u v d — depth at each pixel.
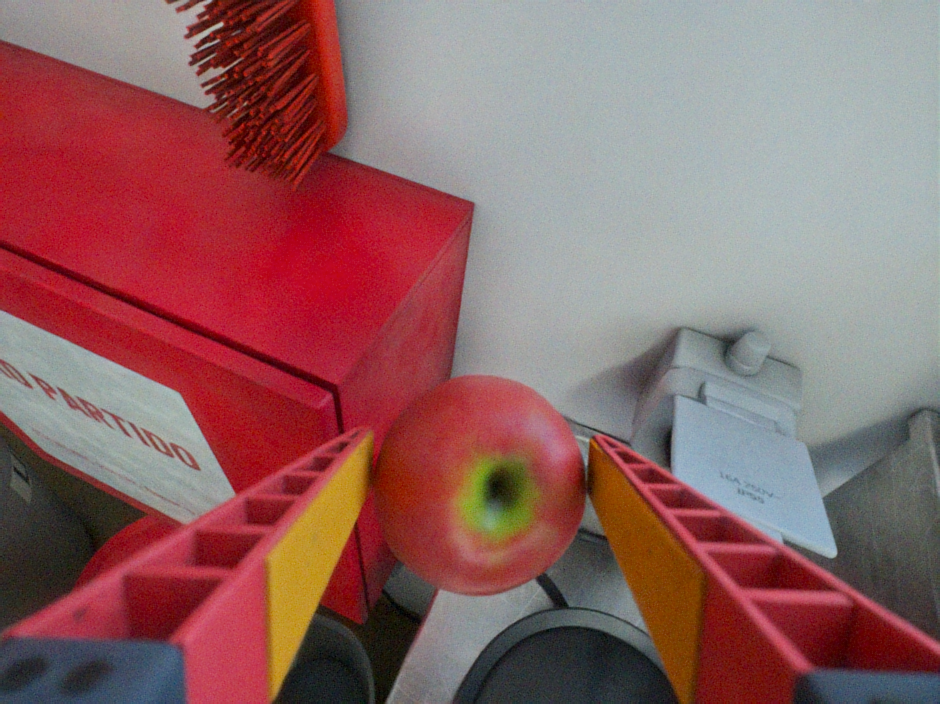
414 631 1.175
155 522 1.005
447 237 0.299
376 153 0.328
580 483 0.156
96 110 0.343
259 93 0.239
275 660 0.089
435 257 0.289
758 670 0.068
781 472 0.243
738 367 0.298
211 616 0.068
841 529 0.325
